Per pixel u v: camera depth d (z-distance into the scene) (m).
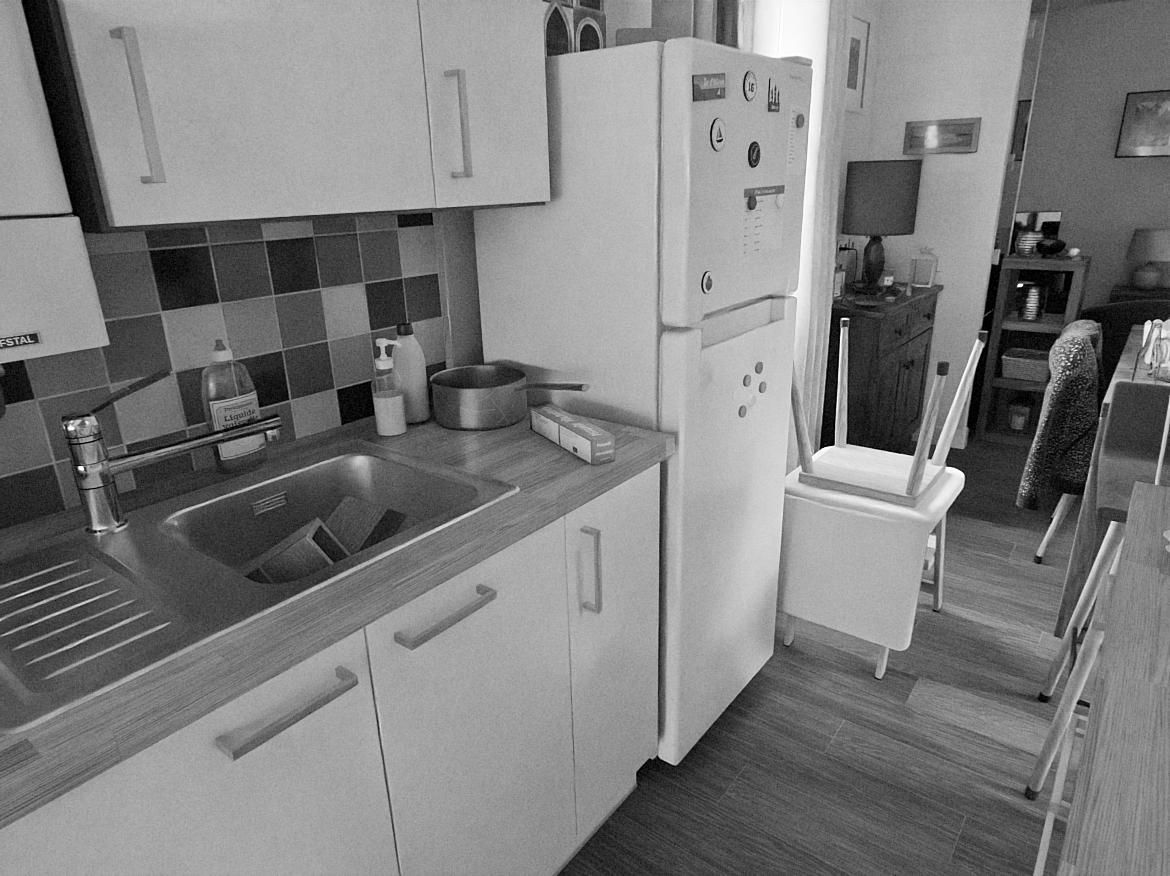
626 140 1.378
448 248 1.719
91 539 1.081
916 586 1.983
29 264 0.783
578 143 1.443
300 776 0.914
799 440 2.138
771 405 1.818
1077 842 0.560
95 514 1.082
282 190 1.017
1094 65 5.935
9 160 0.754
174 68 0.885
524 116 1.352
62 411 1.159
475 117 1.262
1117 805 0.591
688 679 1.727
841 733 1.945
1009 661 2.212
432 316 1.713
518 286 1.641
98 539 1.081
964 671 2.173
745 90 1.423
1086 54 5.946
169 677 0.775
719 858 1.598
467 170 1.223
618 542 1.407
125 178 0.865
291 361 1.452
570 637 1.336
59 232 0.799
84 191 0.871
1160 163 5.859
